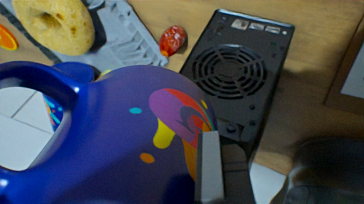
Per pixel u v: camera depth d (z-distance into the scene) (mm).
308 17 362
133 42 487
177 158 112
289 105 482
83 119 129
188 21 440
